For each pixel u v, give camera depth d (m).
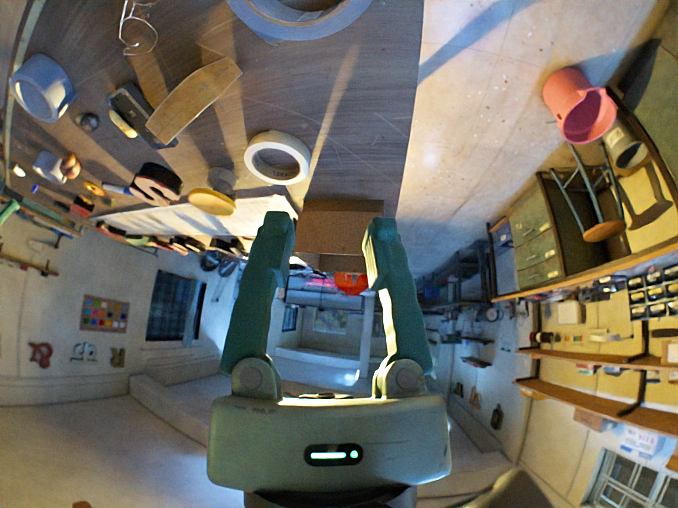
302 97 0.204
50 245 1.076
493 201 1.546
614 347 0.622
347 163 0.317
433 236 2.459
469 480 1.154
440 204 1.758
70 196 0.417
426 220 2.090
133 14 0.066
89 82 0.111
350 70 0.168
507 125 0.832
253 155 0.277
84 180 0.335
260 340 0.085
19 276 0.665
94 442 0.751
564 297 1.105
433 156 1.218
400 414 0.058
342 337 10.167
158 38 0.103
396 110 0.210
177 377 3.033
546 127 0.732
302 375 5.547
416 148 1.181
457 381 3.261
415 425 0.055
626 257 0.418
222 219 0.568
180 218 0.582
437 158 1.228
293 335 9.440
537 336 1.365
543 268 1.061
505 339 2.099
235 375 0.070
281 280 0.113
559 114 0.495
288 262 0.125
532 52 0.422
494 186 1.358
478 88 0.694
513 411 1.467
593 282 0.640
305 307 9.683
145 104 0.164
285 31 0.102
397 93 0.187
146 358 2.437
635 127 0.263
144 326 2.503
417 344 0.088
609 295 0.758
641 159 0.352
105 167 0.300
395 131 0.242
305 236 0.403
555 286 0.890
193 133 0.252
